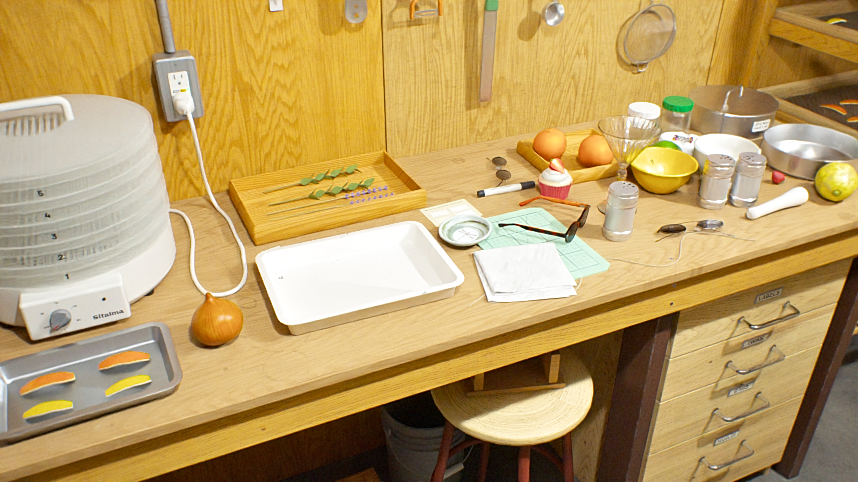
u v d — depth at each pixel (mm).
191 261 1259
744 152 1413
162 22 1275
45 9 1208
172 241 1235
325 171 1528
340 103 1508
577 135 1682
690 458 1716
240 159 1477
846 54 1675
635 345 1461
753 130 1688
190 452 1011
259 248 1307
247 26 1356
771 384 1706
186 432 991
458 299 1173
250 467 1896
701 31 1817
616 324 1266
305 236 1341
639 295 1254
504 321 1124
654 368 1445
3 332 1106
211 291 1195
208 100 1392
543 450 1755
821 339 1702
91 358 1051
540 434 1354
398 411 1968
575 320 1215
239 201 1382
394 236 1307
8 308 1075
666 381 1518
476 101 1643
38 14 1208
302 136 1509
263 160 1498
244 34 1361
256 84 1416
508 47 1610
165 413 960
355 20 1393
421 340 1086
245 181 1461
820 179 1429
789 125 1657
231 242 1325
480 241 1282
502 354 1181
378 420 2009
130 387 1000
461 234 1326
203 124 1411
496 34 1582
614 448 1621
